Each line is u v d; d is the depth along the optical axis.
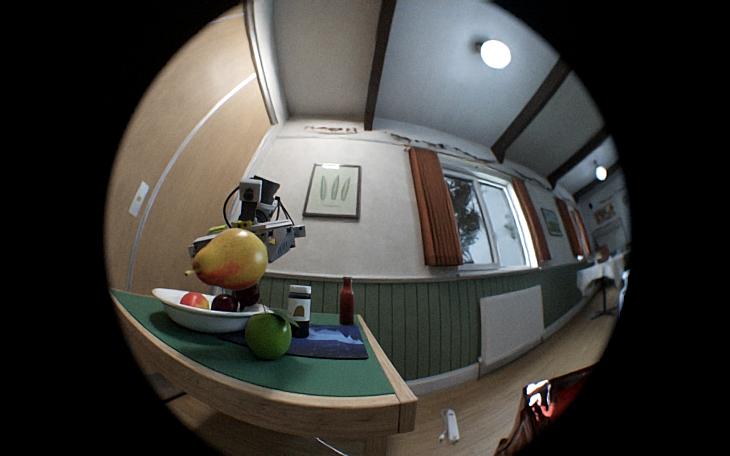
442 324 1.057
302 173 1.391
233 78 0.643
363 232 1.253
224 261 0.113
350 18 0.706
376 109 1.757
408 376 0.892
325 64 1.177
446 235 1.227
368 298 1.074
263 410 0.089
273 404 0.094
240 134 0.979
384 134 1.749
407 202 1.412
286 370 0.162
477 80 1.169
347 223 1.264
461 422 0.454
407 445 0.373
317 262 1.125
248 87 0.850
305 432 0.086
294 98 1.530
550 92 0.751
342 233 1.228
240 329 0.254
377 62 1.071
